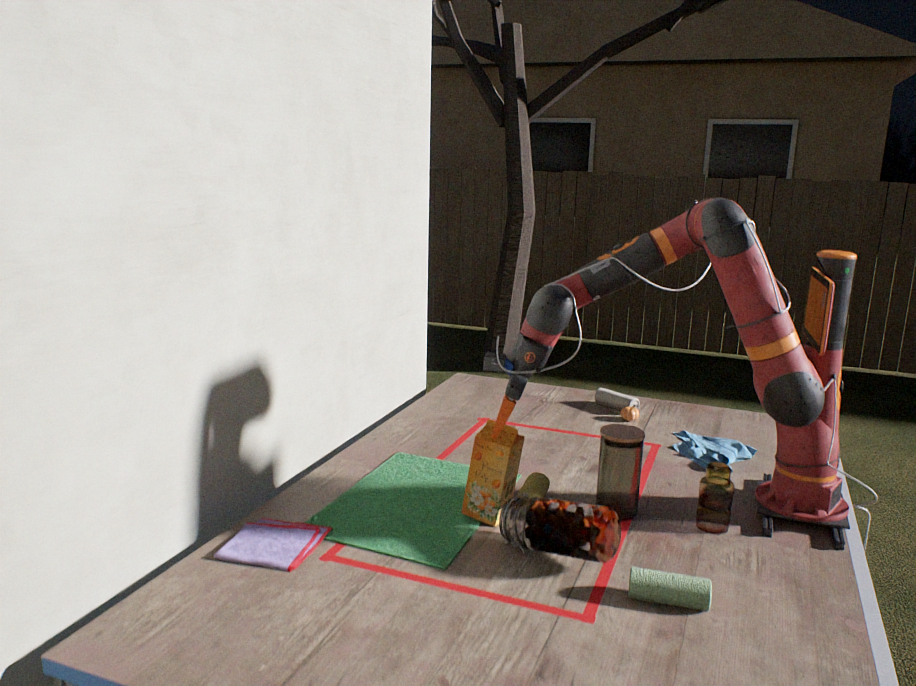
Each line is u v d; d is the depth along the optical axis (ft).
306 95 6.294
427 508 5.991
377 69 7.377
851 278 5.577
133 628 4.423
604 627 4.548
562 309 5.450
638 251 5.724
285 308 6.348
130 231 4.677
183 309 5.195
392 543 5.438
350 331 7.446
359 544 5.412
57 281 4.222
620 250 5.803
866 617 4.736
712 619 4.656
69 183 4.225
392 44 7.609
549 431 7.792
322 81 6.495
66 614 4.537
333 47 6.598
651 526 5.822
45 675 4.442
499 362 5.567
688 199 22.623
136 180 4.677
